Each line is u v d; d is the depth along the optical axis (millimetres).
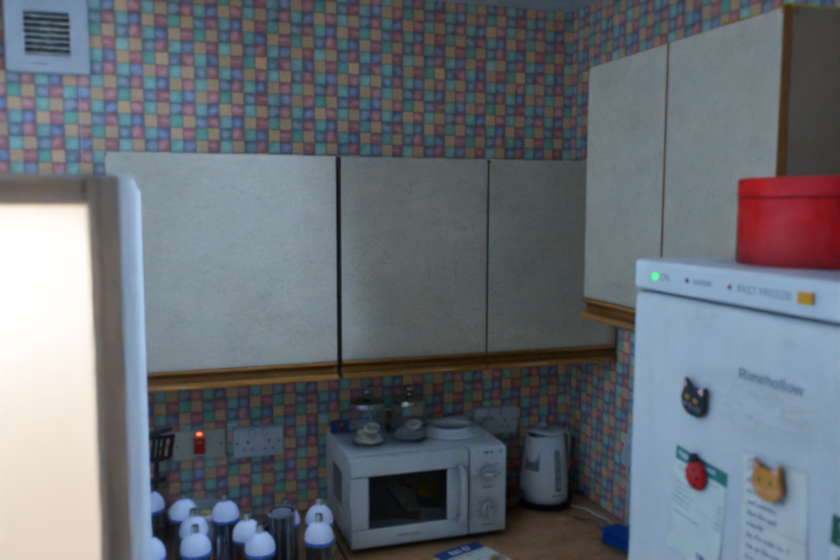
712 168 1409
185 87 2163
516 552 2092
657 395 1080
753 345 901
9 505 1297
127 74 2114
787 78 1253
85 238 1296
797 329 838
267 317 1981
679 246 1505
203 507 2211
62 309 1295
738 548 934
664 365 1062
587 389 2479
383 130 2345
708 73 1412
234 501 2314
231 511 1971
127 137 2129
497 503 2183
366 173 2025
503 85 2449
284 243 1976
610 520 2304
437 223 2097
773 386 872
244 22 2194
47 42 2045
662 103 1543
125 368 500
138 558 514
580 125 2473
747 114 1322
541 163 2174
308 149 2282
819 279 817
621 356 2289
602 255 1770
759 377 893
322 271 2013
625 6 2218
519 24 2446
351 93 2305
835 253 922
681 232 1498
